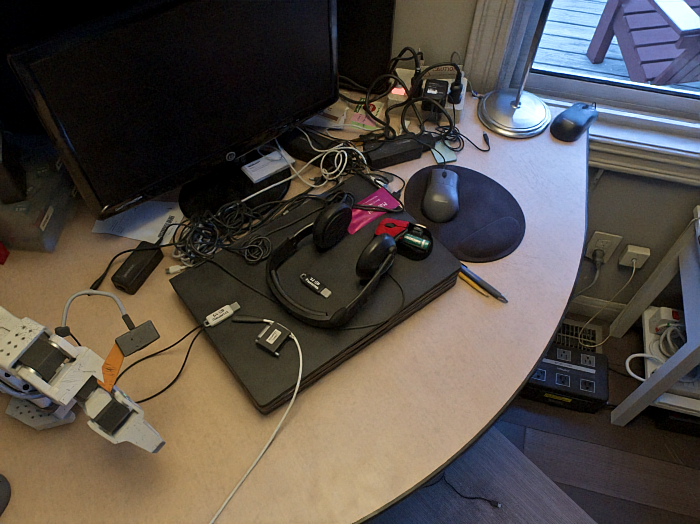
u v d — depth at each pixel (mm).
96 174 826
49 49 673
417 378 828
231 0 787
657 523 1412
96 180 833
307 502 727
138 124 818
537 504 1433
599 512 1426
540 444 1524
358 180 988
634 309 1586
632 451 1516
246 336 809
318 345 801
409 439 775
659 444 1527
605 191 1360
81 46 697
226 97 888
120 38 722
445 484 1459
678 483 1469
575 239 981
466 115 1166
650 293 1514
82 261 942
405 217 940
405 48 1079
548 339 867
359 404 804
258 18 834
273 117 980
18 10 961
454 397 811
